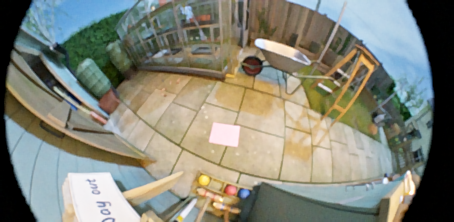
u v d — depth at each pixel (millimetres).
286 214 155
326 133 693
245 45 2462
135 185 333
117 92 1409
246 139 822
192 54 1390
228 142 817
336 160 447
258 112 990
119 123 967
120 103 1259
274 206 249
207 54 1315
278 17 1641
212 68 1583
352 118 664
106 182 115
